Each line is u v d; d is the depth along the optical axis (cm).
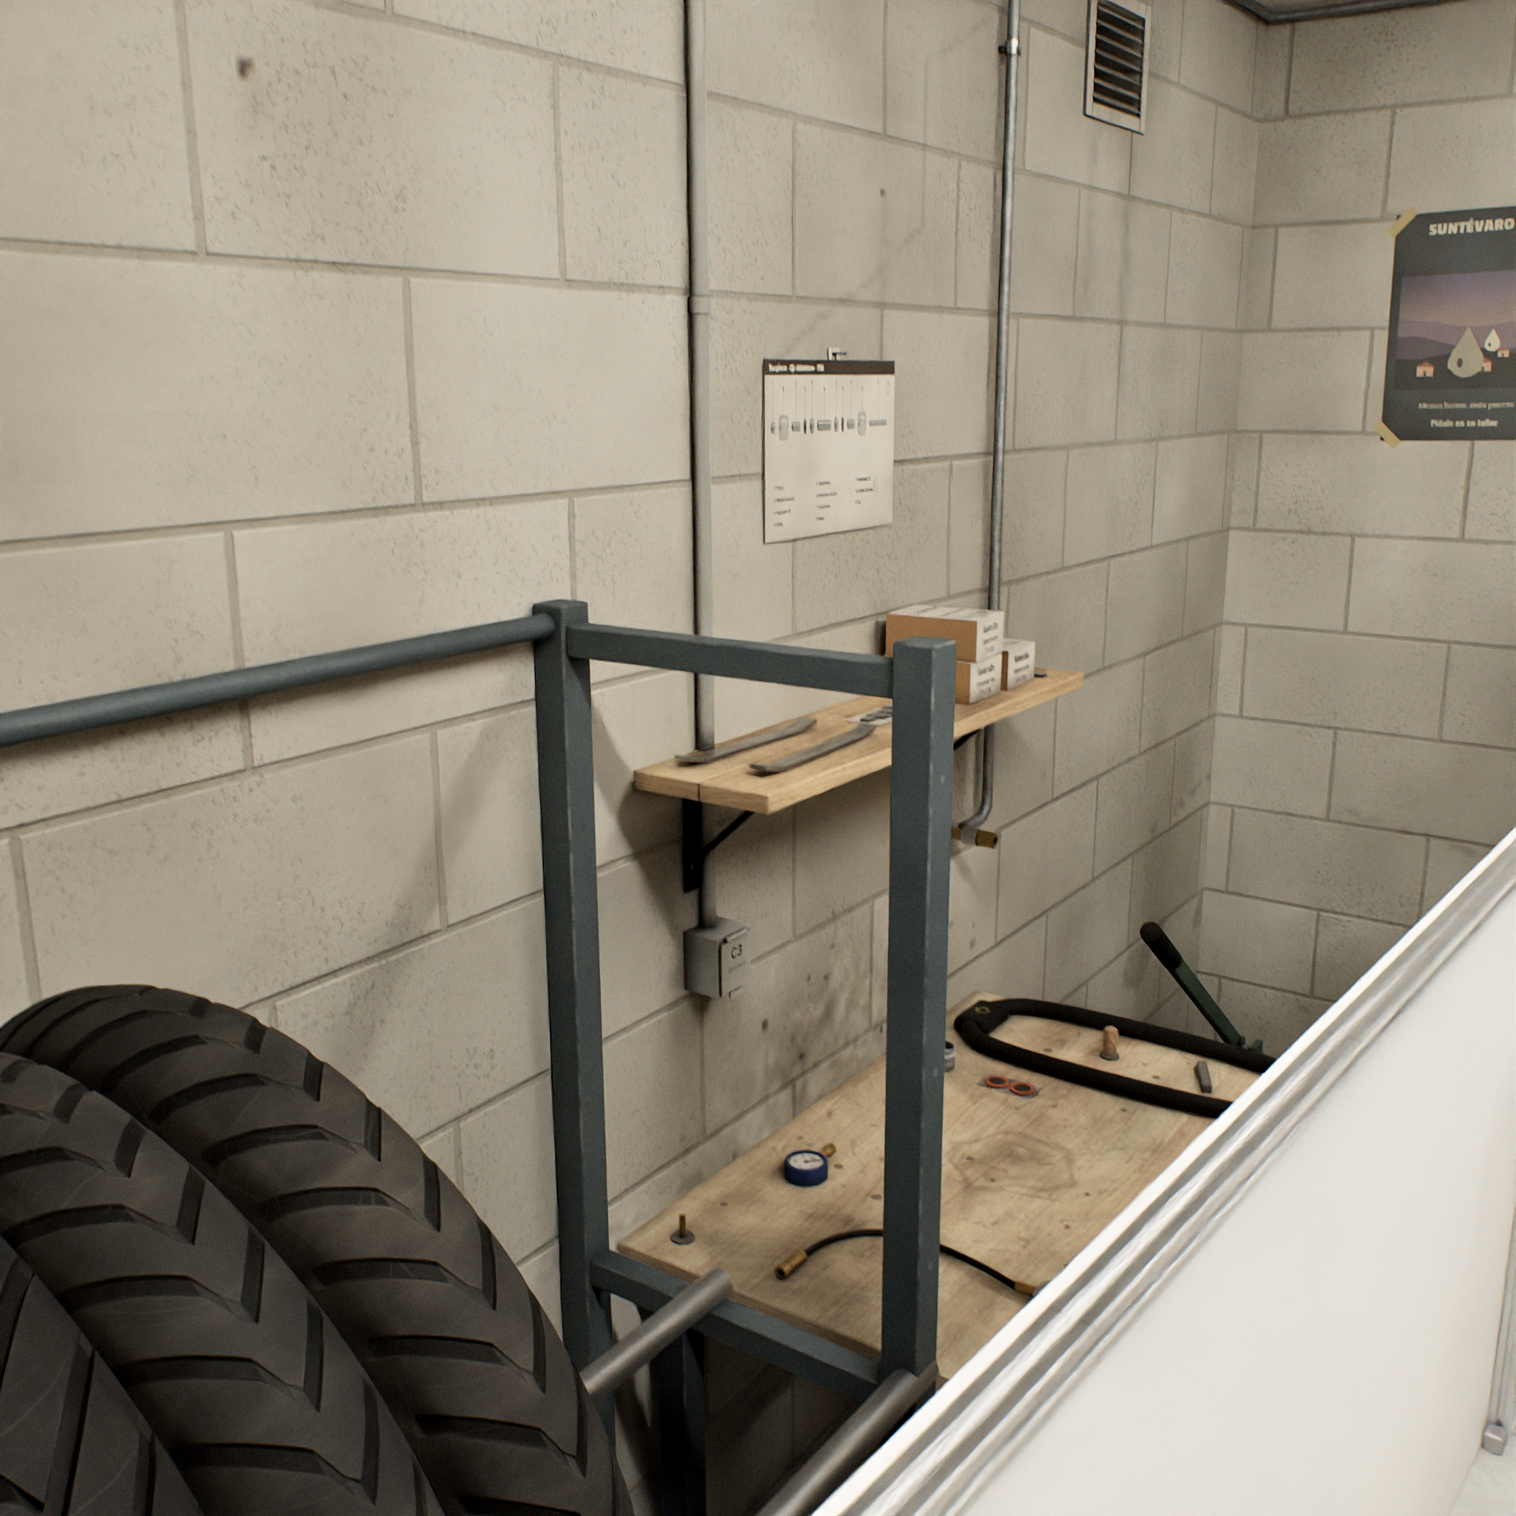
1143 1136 196.1
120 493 110.1
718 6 157.5
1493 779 296.6
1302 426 303.7
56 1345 59.8
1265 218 299.6
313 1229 72.2
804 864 195.5
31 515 104.8
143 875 116.0
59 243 103.8
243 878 123.7
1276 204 297.9
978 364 215.4
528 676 148.1
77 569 108.2
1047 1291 56.0
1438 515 292.5
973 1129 198.2
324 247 121.6
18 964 108.7
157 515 112.7
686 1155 182.5
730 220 164.2
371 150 124.0
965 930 238.0
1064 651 254.6
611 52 145.4
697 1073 182.0
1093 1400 60.4
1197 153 272.4
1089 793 272.8
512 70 135.4
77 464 107.1
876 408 193.4
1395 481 295.8
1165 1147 193.3
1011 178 210.0
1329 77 287.7
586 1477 72.9
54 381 104.8
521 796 149.7
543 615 144.9
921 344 201.4
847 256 183.9
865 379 190.3
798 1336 149.4
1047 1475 57.8
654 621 163.1
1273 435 307.3
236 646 120.0
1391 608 301.1
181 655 116.1
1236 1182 64.3
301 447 122.5
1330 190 291.7
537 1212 160.8
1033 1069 214.4
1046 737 253.5
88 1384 59.8
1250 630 318.3
